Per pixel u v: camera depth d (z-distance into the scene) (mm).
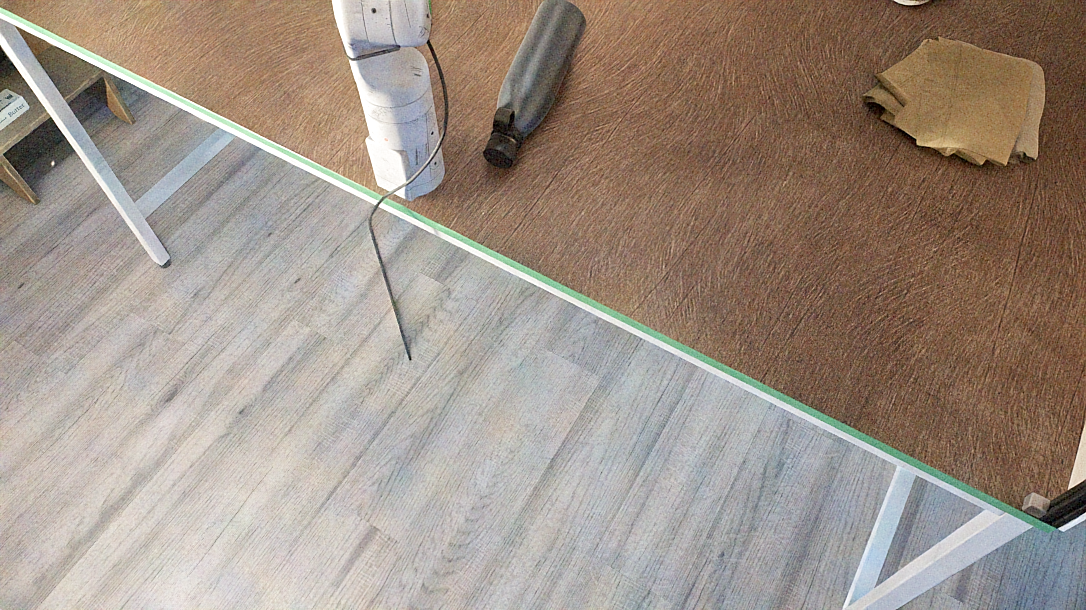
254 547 1755
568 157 1187
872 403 969
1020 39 1322
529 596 1696
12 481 1840
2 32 1511
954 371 991
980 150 1150
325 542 1760
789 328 1026
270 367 1996
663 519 1783
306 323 2064
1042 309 1039
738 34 1333
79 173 2347
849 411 963
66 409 1937
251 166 2357
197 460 1865
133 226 2003
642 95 1257
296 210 2266
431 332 2047
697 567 1726
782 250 1093
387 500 1810
